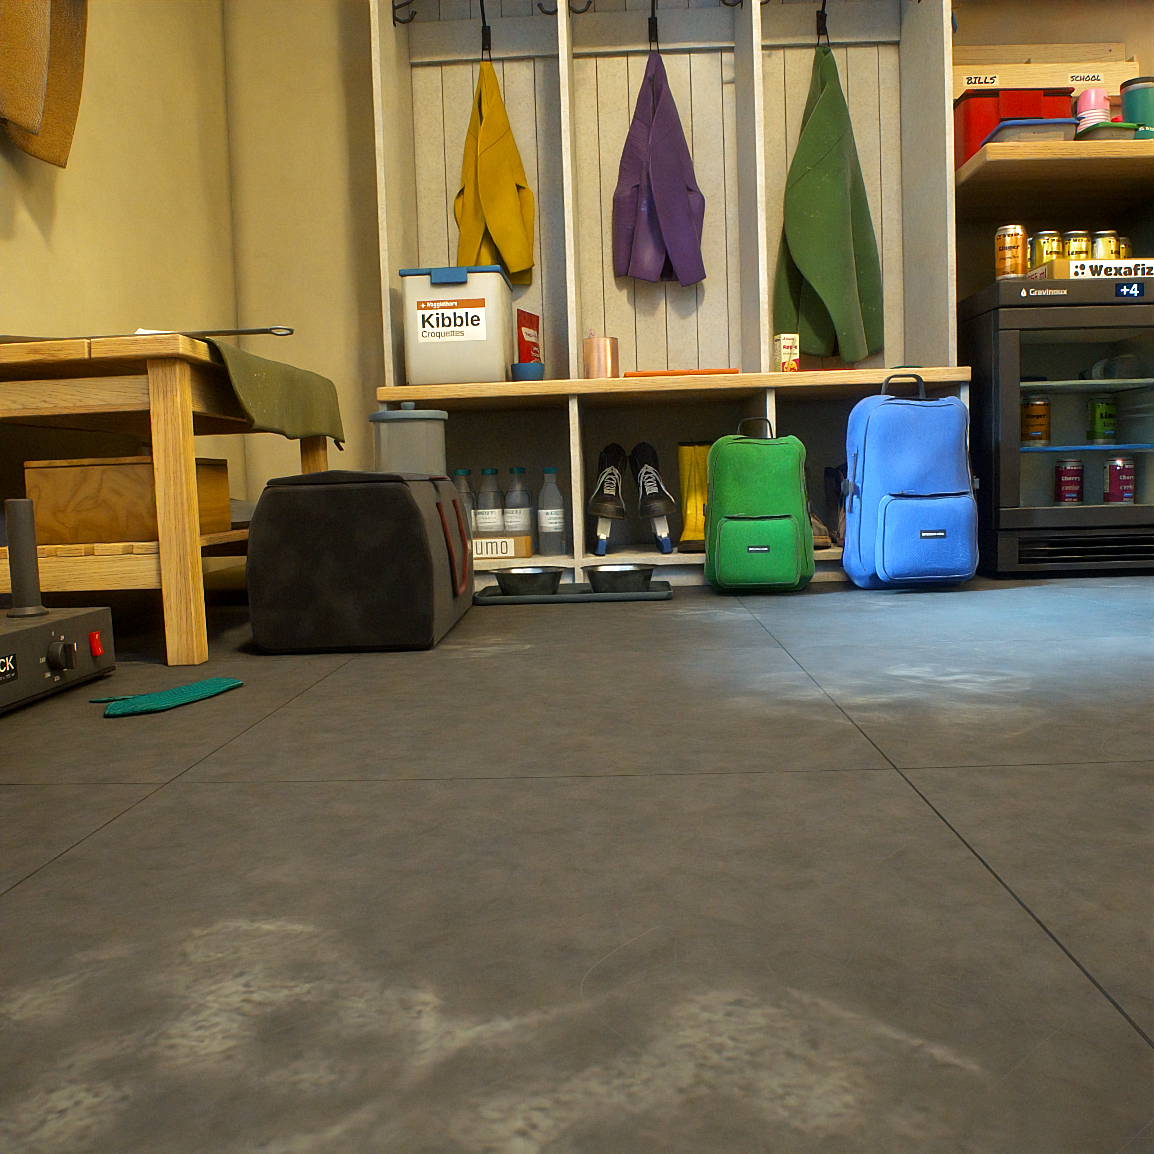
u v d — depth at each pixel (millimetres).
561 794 804
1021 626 1557
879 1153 362
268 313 2721
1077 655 1304
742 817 734
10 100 1543
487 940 549
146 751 975
